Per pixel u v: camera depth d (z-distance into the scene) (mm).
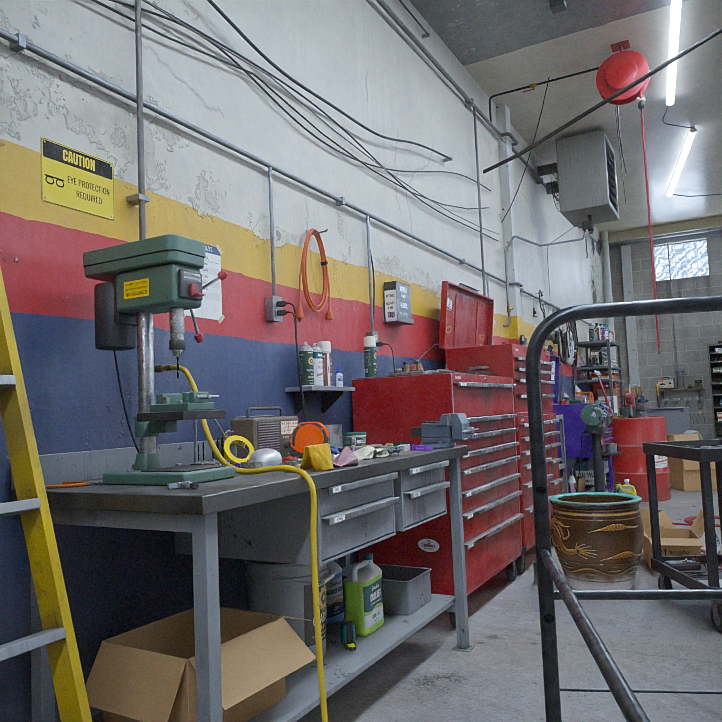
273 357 3088
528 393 1339
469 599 3827
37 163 2082
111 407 2265
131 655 1856
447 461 2914
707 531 3118
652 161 8311
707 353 11245
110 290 2054
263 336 3032
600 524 3744
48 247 2096
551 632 1299
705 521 3133
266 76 3196
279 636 2014
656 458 7201
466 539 3384
